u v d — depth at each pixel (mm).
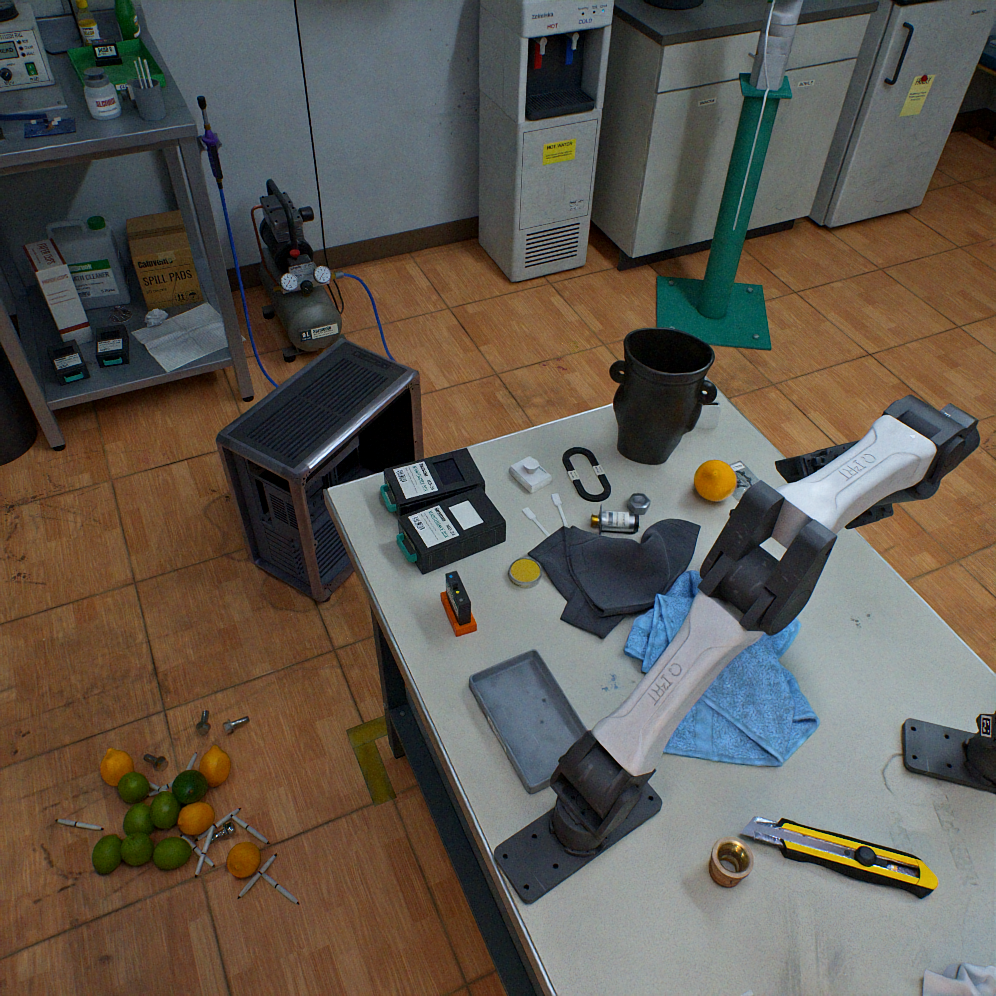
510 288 3196
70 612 2180
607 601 1219
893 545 2391
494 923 1497
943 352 2990
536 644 1193
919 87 3150
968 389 2857
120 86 2166
